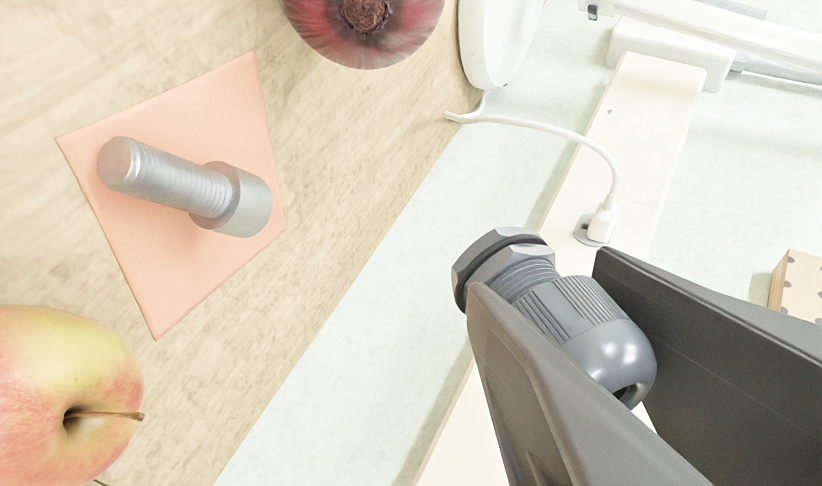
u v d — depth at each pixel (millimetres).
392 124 401
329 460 358
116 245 216
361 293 433
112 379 169
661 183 448
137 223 222
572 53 618
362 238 418
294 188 316
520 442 109
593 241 411
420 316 421
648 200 437
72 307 208
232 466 356
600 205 397
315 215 346
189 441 304
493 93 576
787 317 109
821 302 393
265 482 350
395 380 390
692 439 125
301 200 326
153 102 210
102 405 170
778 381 104
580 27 648
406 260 452
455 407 338
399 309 425
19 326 157
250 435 367
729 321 109
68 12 178
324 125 322
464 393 343
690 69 536
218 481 350
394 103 393
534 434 104
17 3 168
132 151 190
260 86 261
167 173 202
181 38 213
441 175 508
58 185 189
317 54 294
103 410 171
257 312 323
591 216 425
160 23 204
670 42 560
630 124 489
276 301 338
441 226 473
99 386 166
